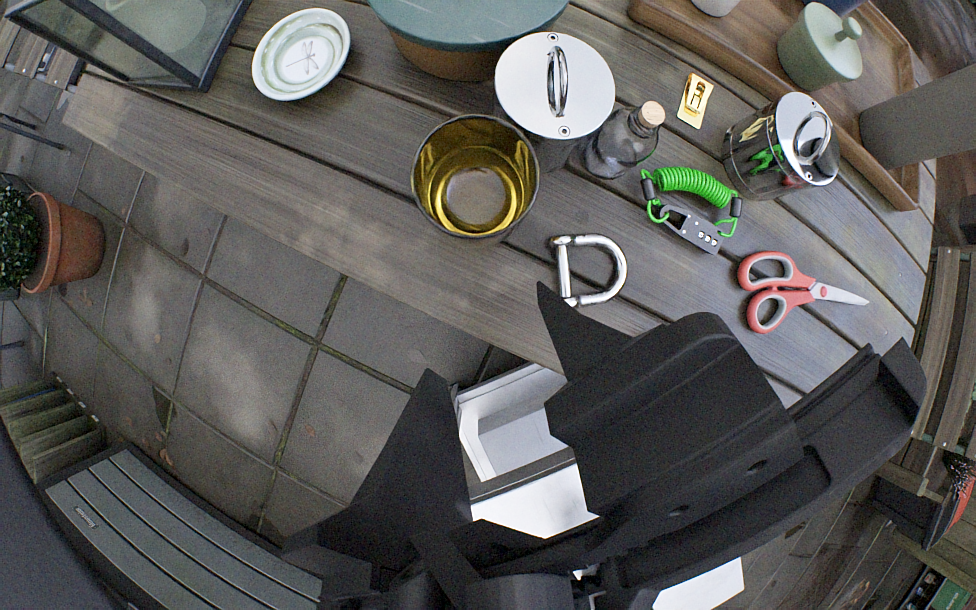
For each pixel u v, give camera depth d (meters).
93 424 1.025
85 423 1.011
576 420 0.051
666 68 0.305
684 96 0.304
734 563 0.417
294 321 1.046
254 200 0.305
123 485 0.832
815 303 0.313
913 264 0.314
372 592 0.083
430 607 0.050
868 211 0.311
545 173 0.307
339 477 1.059
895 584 1.128
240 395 1.050
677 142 0.308
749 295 0.312
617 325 0.311
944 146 0.190
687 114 0.305
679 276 0.311
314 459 1.057
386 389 1.053
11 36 0.263
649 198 0.289
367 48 0.303
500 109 0.232
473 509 0.409
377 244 0.307
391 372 1.052
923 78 0.307
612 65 0.305
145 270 1.036
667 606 0.417
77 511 0.607
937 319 0.451
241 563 0.880
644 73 0.305
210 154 0.303
